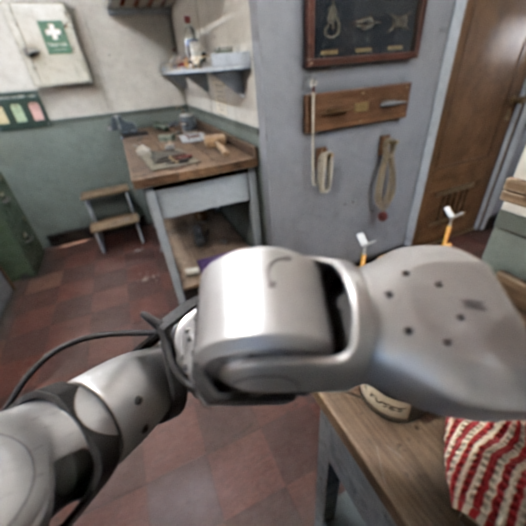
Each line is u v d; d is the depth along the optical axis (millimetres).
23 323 1870
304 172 1512
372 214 1858
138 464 1147
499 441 331
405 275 138
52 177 2480
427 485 327
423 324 125
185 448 1184
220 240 2148
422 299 132
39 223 2599
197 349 113
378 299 128
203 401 149
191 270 1773
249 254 119
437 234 2315
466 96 1773
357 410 403
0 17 1953
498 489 277
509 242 535
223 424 1255
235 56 1235
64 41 2021
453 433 345
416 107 1609
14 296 2115
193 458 1152
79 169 2532
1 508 121
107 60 2275
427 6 1366
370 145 1602
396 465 345
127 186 2650
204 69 1328
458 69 1656
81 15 2101
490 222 2428
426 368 118
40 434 154
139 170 1421
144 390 208
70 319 1873
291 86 1283
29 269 2280
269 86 1246
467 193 2227
